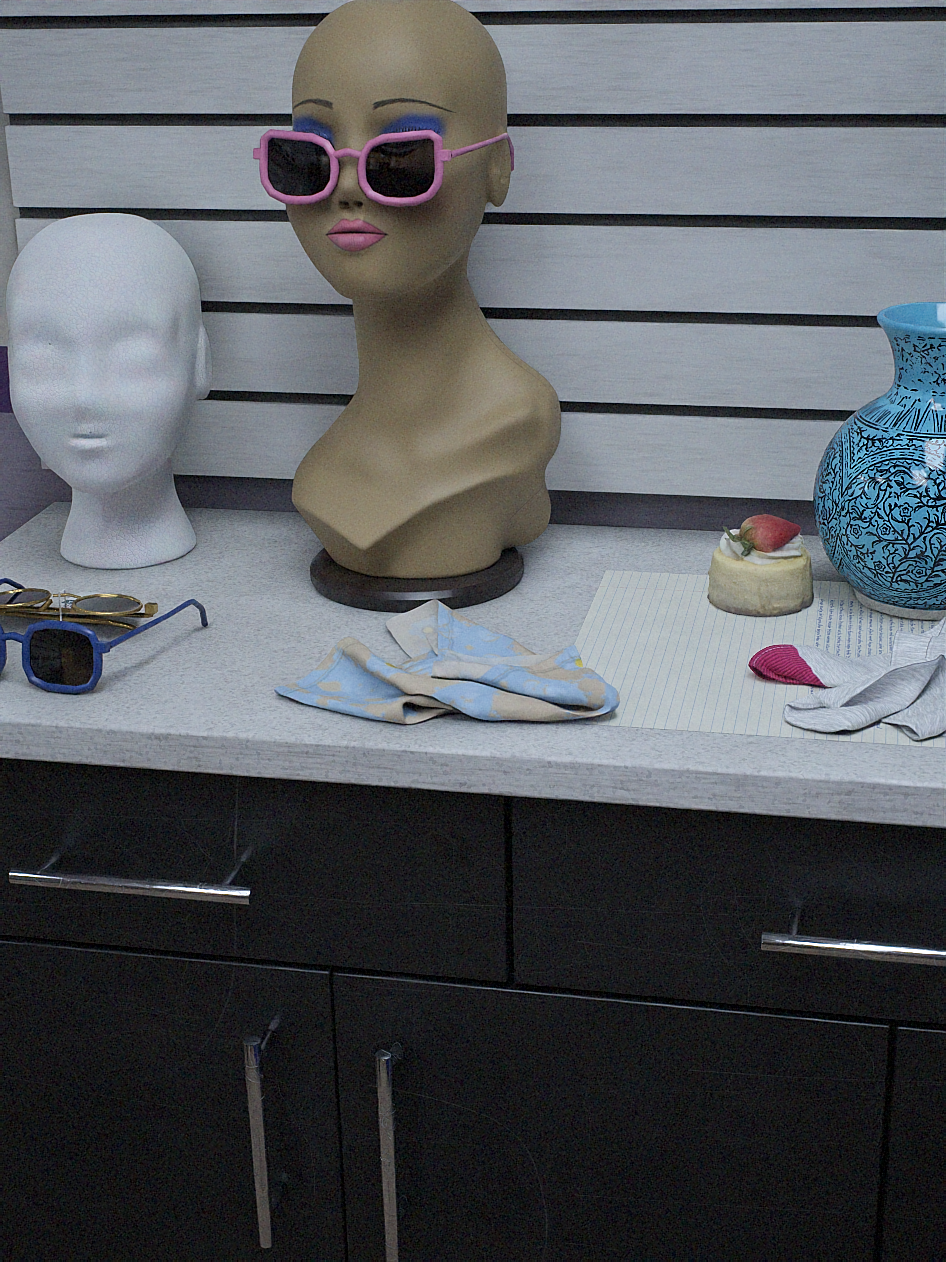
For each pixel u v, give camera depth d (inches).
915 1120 48.60
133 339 55.84
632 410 61.07
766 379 59.36
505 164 53.23
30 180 62.04
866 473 52.49
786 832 46.42
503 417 55.17
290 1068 52.13
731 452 60.44
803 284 58.06
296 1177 53.42
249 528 63.51
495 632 52.72
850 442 53.36
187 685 50.99
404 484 55.46
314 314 62.13
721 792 45.66
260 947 50.89
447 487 55.37
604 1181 51.27
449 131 50.94
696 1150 50.33
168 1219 54.96
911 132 55.82
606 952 48.71
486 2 57.00
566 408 61.50
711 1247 51.36
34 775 50.40
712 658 51.93
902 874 46.15
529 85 57.62
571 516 63.14
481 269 59.98
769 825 46.45
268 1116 52.85
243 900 48.38
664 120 57.58
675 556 59.92
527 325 60.33
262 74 59.19
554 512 63.21
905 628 53.69
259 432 63.57
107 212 62.34
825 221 57.67
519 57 57.38
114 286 55.34
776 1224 50.65
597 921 48.43
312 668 51.91
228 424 63.70
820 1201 50.10
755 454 60.30
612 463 61.40
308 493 56.77
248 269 61.59
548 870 48.19
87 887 49.25
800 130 56.45
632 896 47.96
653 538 61.62
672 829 47.04
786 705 47.96
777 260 57.97
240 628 54.86
